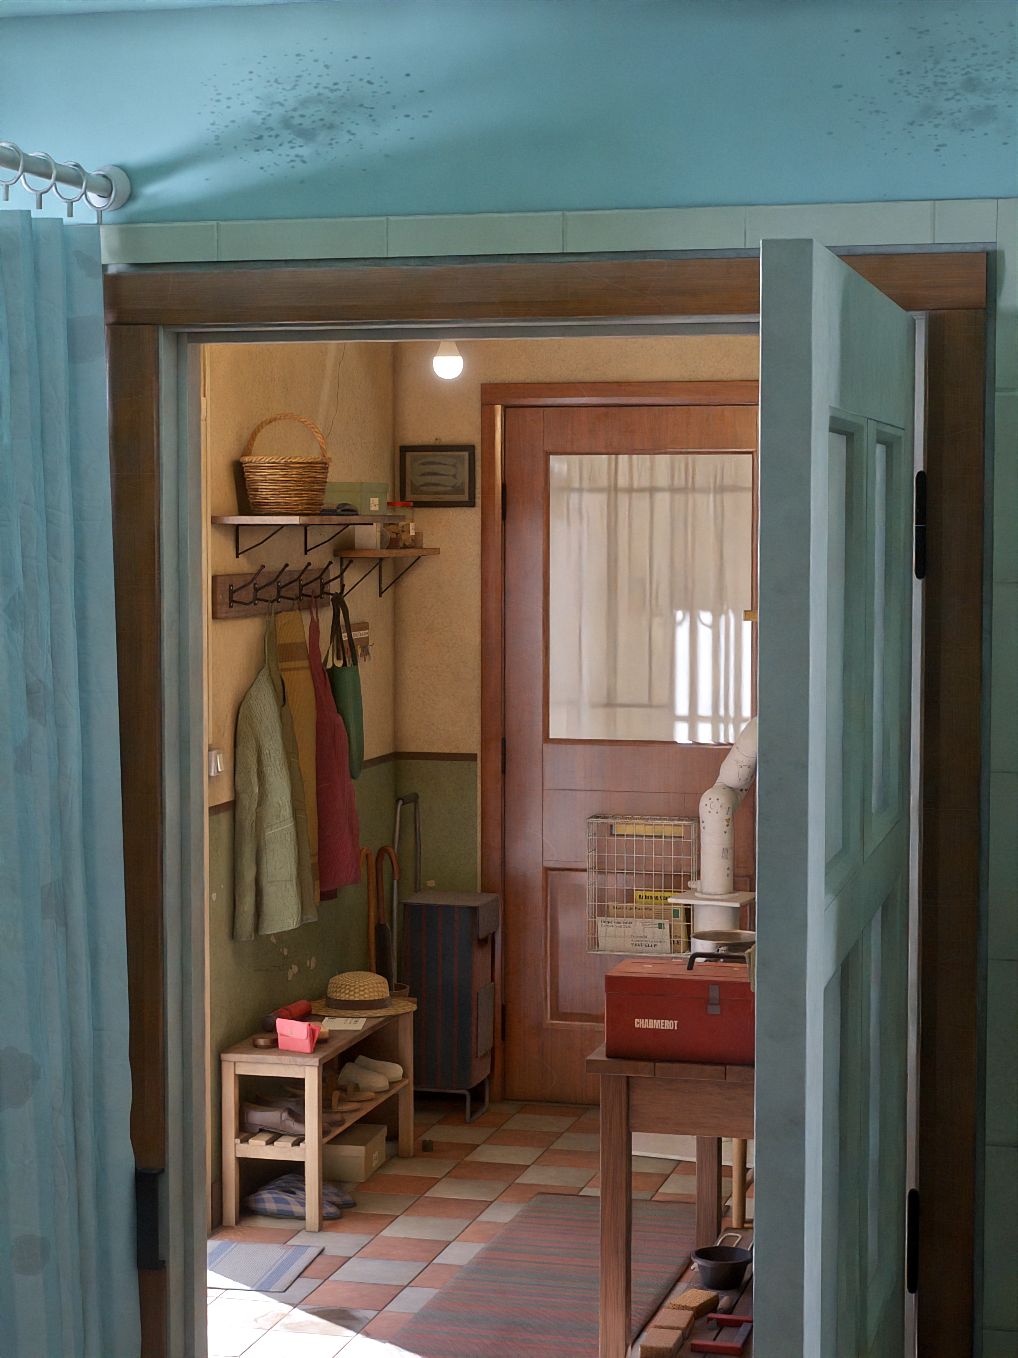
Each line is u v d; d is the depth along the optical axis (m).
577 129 2.860
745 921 7.976
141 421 2.997
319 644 7.486
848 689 2.340
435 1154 7.526
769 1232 2.004
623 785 8.033
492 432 8.049
